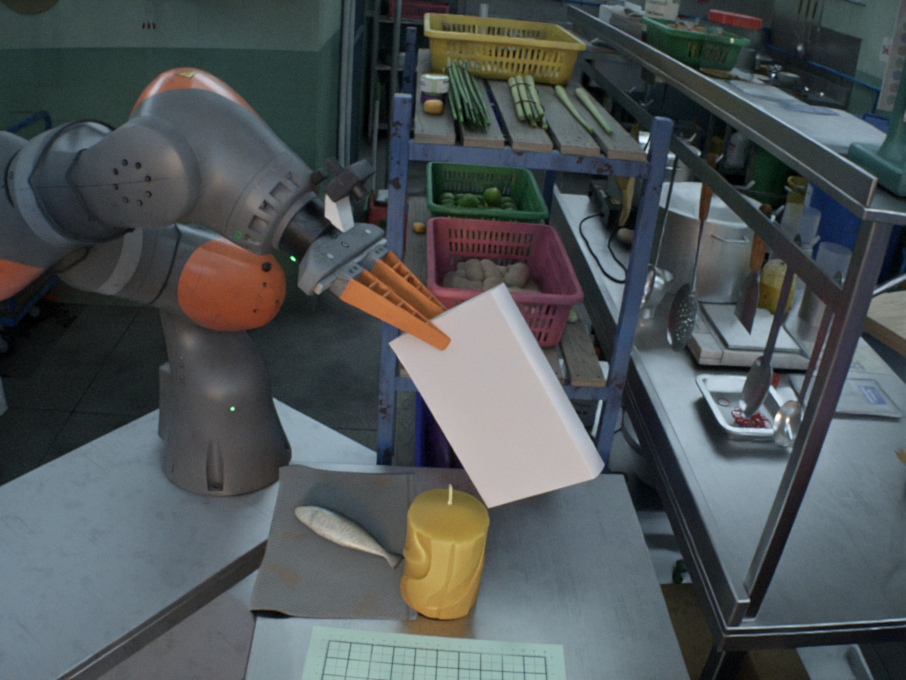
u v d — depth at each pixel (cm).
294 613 95.8
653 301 158.8
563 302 133.9
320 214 73.0
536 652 93.8
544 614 99.7
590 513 118.2
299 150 311.6
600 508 119.4
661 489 129.5
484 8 558.8
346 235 75.5
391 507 115.6
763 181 531.9
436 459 168.5
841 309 80.3
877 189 79.8
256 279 121.3
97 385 282.0
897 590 106.4
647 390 141.4
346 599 99.0
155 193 68.2
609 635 97.2
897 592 106.0
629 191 176.8
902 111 78.1
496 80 158.5
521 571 106.3
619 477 126.6
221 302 118.8
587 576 106.4
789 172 529.4
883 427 146.2
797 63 562.5
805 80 546.0
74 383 281.7
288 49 292.6
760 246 111.7
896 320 206.2
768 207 109.5
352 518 112.8
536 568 107.1
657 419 134.0
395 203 117.4
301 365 307.5
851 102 487.1
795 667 140.8
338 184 70.7
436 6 560.2
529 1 595.4
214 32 287.8
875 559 112.3
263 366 139.3
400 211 118.0
